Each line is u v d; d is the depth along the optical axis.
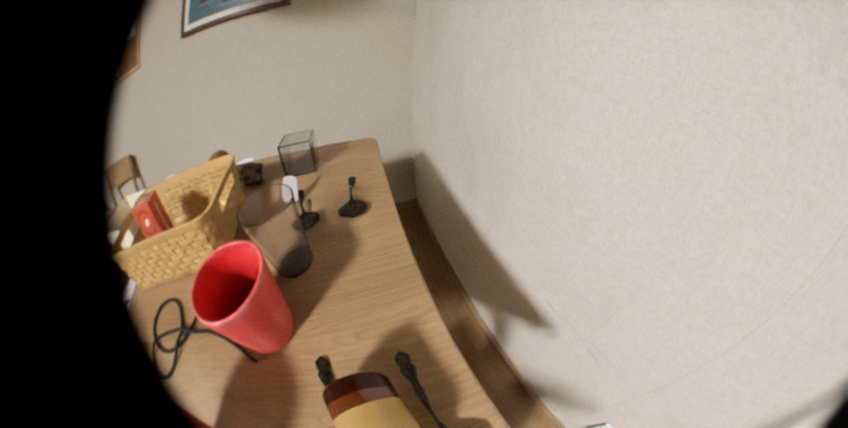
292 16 0.591
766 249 0.133
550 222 0.401
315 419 0.095
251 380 0.088
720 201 0.174
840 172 0.066
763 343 0.117
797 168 0.104
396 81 1.031
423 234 1.264
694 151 0.191
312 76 0.784
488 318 0.785
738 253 0.159
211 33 0.349
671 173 0.217
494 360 0.741
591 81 0.279
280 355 0.133
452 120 0.688
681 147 0.203
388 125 1.119
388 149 1.181
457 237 0.862
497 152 0.505
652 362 0.246
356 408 0.094
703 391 0.168
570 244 0.368
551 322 0.451
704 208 0.189
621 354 0.297
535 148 0.399
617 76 0.247
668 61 0.192
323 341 0.172
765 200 0.134
